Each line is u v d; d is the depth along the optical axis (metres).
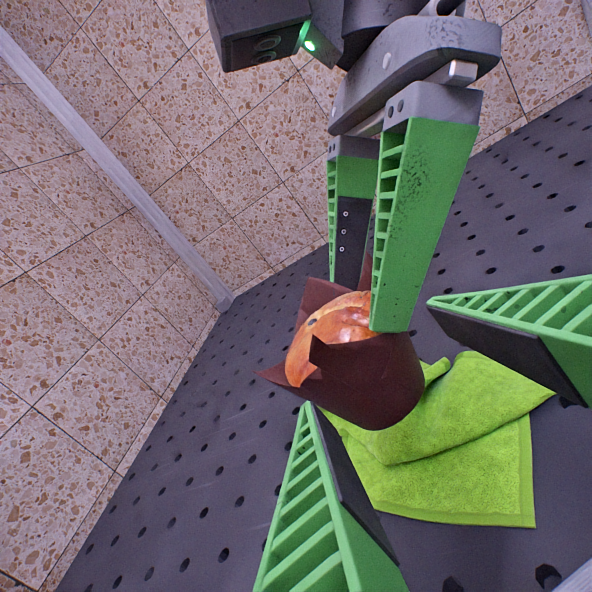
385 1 0.164
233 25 0.162
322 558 0.081
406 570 0.251
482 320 0.112
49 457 0.534
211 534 0.385
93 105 0.840
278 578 0.080
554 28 0.663
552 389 0.101
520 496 0.242
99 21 0.758
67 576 0.485
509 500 0.244
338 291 0.251
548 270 0.388
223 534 0.375
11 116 0.742
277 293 0.850
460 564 0.235
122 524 0.500
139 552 0.433
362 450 0.339
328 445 0.117
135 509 0.509
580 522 0.217
